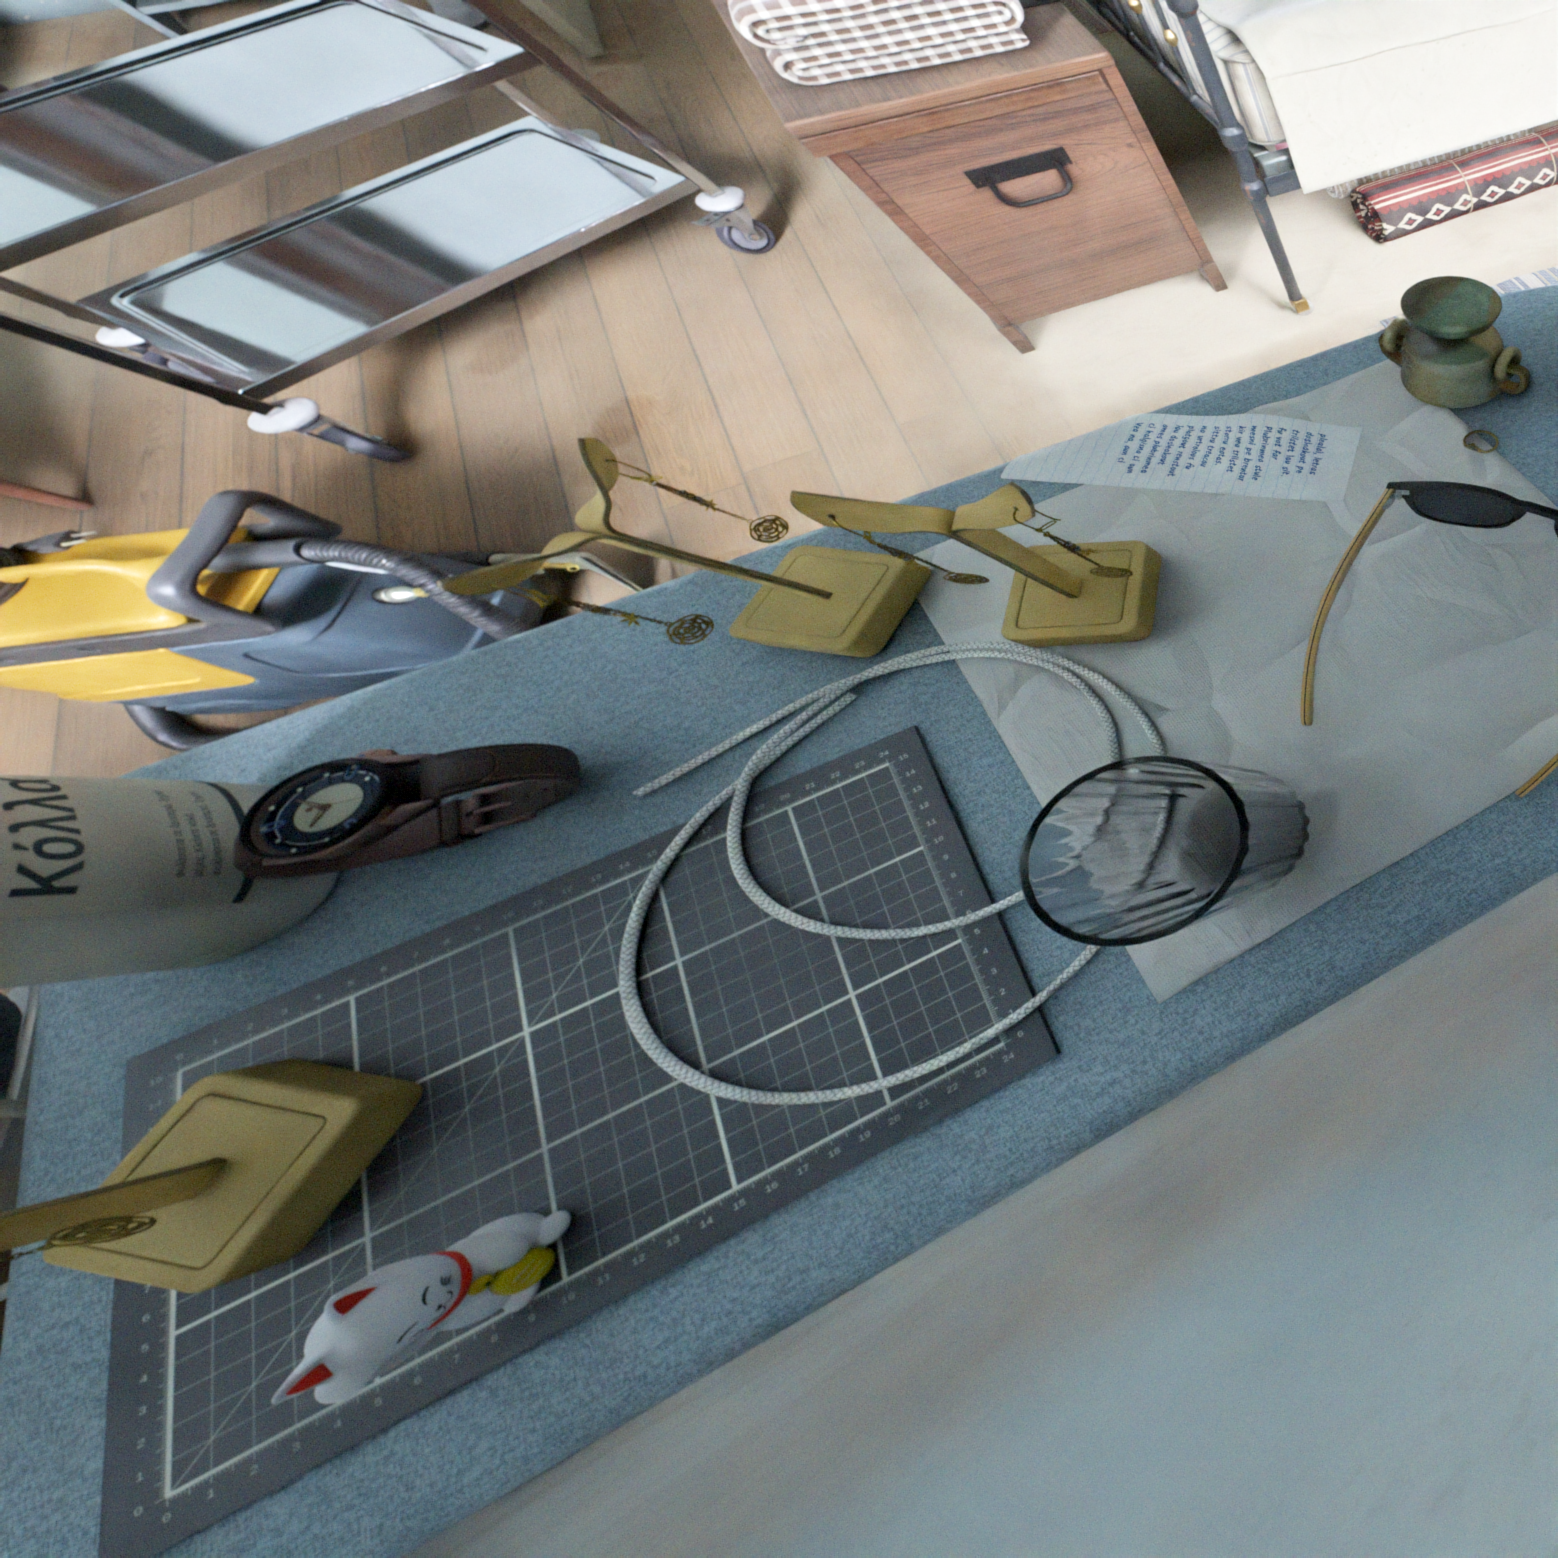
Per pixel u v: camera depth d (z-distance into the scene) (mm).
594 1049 272
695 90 1957
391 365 1475
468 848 306
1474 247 1737
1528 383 431
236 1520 217
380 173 1759
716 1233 249
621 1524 341
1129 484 402
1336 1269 202
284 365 1228
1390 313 1623
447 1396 230
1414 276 1683
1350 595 374
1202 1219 311
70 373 1444
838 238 1693
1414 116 1314
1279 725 340
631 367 1490
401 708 334
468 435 1398
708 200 1538
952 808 318
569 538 257
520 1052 271
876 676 347
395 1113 257
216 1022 273
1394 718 343
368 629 1001
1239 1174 347
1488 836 320
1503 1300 150
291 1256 241
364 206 1435
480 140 1532
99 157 1089
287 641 948
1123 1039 280
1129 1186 456
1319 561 383
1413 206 1643
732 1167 257
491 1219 249
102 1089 265
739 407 1448
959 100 1098
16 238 992
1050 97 1152
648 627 356
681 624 299
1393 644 361
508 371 1476
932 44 1072
